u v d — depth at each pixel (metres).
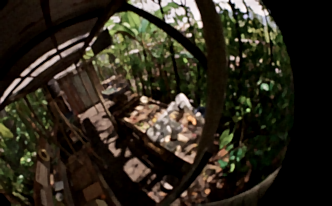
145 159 1.945
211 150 0.319
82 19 0.501
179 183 0.606
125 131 2.941
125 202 1.155
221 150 1.322
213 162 1.239
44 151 0.891
